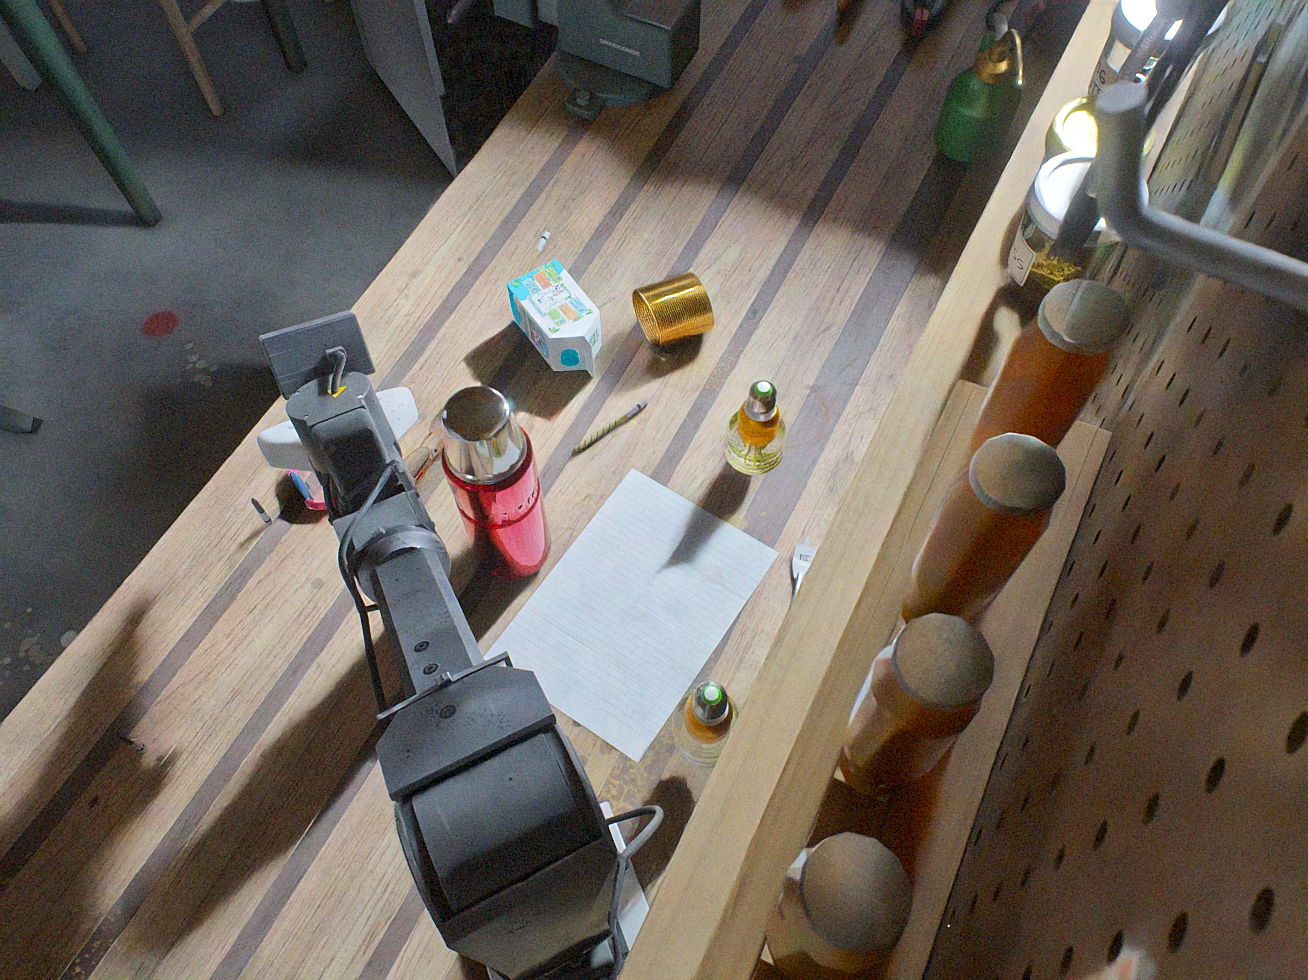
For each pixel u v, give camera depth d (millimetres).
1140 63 730
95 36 2705
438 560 666
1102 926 199
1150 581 270
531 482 888
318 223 2419
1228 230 222
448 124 2317
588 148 1290
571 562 1024
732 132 1299
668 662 974
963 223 1224
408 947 866
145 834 912
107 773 937
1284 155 361
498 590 1012
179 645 991
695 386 1122
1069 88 942
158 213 2411
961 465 421
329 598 1011
